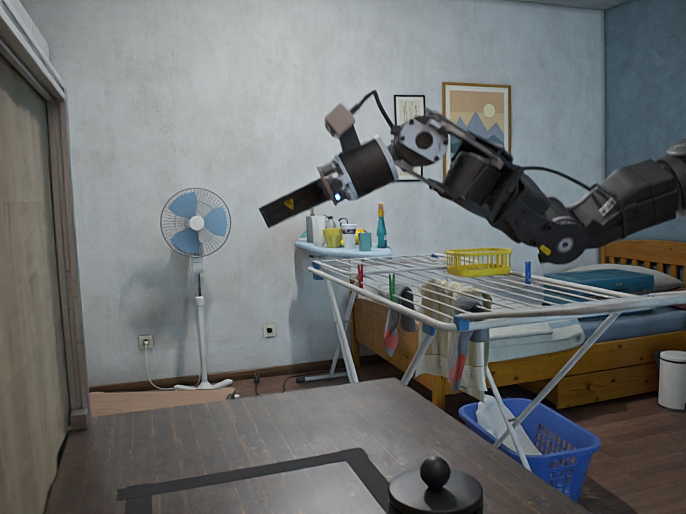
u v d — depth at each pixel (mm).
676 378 2954
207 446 912
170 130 3522
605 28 4378
